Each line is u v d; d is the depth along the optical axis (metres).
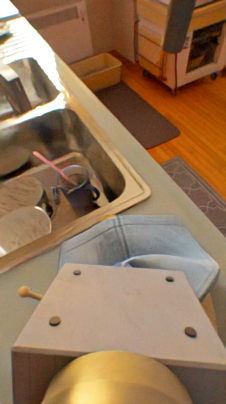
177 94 1.981
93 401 0.069
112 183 0.539
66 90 0.632
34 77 0.850
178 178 1.451
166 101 1.940
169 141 1.658
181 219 0.372
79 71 2.214
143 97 2.010
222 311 0.291
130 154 0.468
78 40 2.111
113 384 0.074
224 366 0.093
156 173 0.431
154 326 0.113
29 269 0.351
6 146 0.603
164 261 0.244
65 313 0.120
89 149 0.610
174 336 0.107
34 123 0.593
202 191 1.376
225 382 0.093
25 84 0.860
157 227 0.355
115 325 0.112
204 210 1.301
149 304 0.132
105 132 0.516
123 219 0.346
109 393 0.071
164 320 0.118
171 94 1.991
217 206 1.307
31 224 0.572
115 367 0.084
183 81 1.840
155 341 0.103
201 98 1.912
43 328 0.108
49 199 0.637
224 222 1.246
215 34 1.694
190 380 0.094
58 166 0.705
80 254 0.349
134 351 0.097
